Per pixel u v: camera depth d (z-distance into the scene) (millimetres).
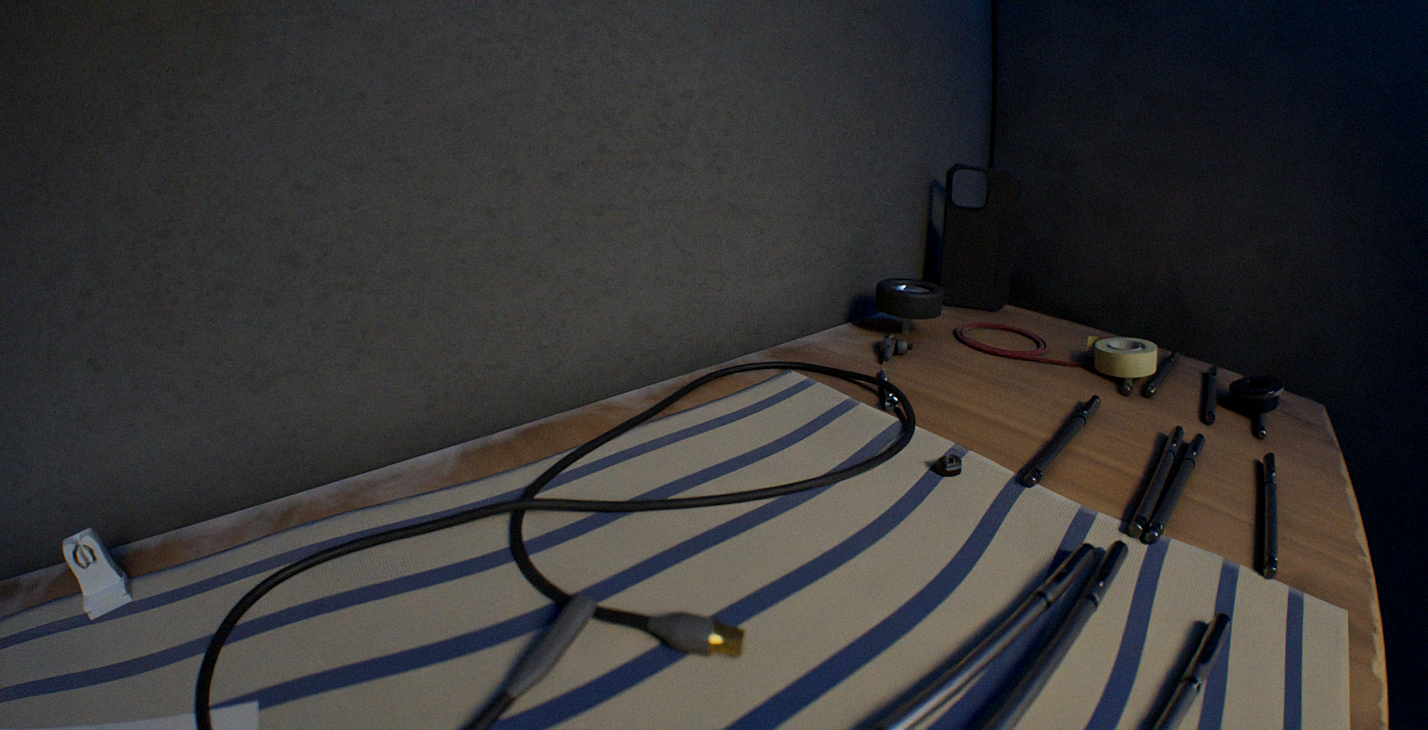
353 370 249
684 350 387
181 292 181
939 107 511
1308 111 278
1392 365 246
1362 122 225
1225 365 425
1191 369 373
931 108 502
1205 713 104
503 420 313
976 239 512
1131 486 231
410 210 246
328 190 217
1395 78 170
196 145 167
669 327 373
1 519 114
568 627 161
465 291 277
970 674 138
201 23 148
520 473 265
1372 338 266
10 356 117
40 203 117
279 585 174
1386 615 229
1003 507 227
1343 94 235
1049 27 491
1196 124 392
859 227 475
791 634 171
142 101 142
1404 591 211
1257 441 251
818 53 385
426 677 147
